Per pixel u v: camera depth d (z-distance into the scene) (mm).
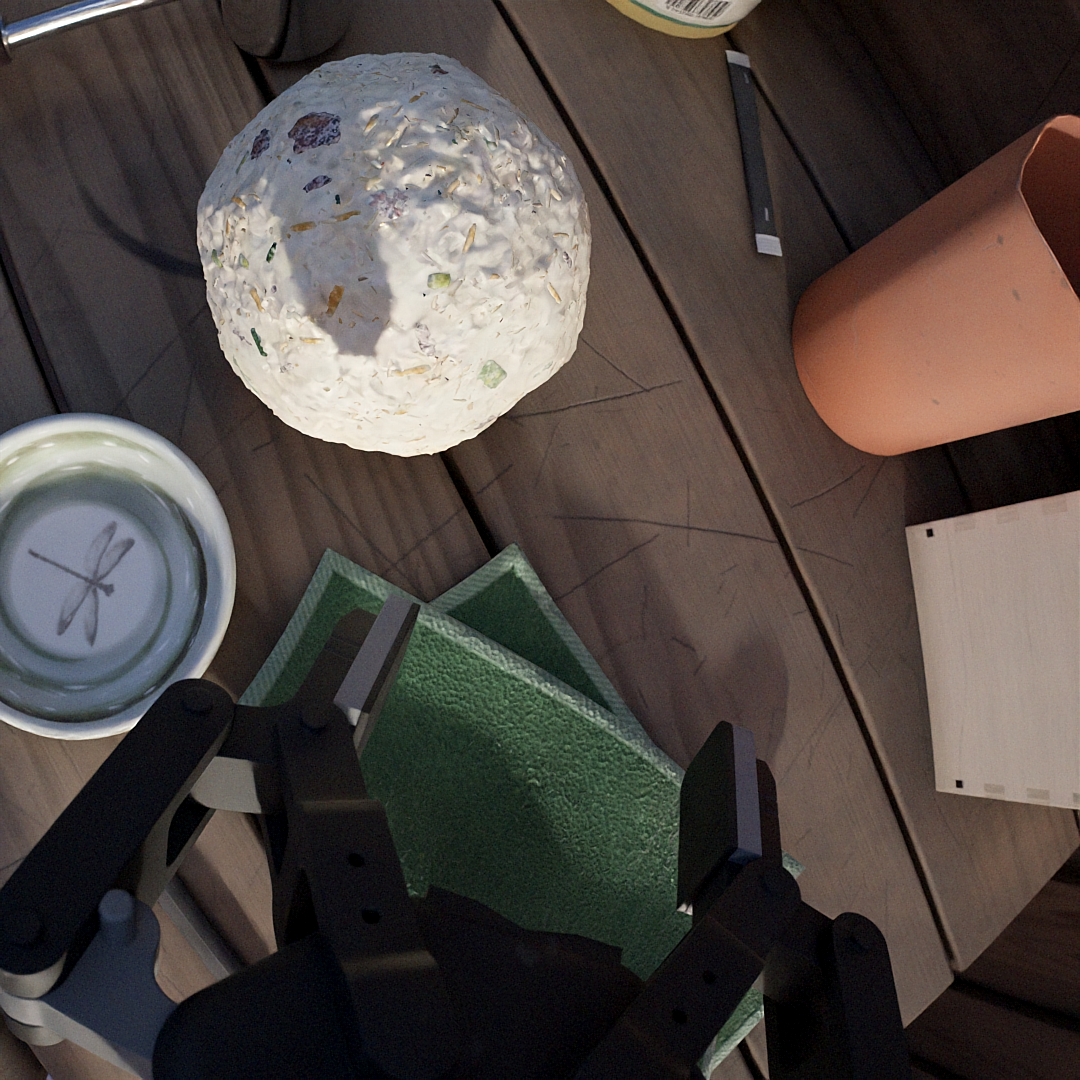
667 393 327
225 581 244
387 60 196
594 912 284
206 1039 90
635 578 314
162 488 250
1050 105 323
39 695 230
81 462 243
